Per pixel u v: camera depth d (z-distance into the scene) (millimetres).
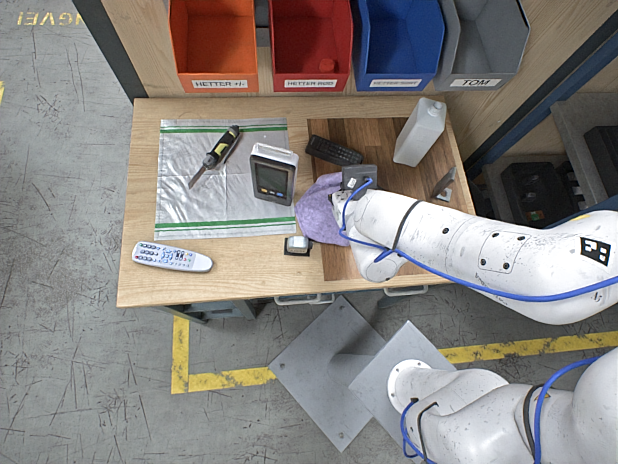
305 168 960
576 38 933
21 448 1423
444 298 1806
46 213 1756
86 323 1604
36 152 1861
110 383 1532
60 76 2033
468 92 1105
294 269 863
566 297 276
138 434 1479
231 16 758
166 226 867
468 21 824
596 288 270
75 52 2099
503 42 736
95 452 1443
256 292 835
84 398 1504
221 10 744
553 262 288
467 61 783
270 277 850
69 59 2078
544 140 1438
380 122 1035
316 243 891
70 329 1589
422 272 890
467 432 390
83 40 2134
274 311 1702
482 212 1446
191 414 1522
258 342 1648
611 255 286
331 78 674
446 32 693
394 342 811
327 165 969
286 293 841
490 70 781
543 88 1117
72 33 2144
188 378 1568
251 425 1530
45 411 1474
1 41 2075
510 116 1249
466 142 1396
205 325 1650
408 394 690
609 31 919
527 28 668
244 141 970
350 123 1023
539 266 293
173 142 947
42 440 1439
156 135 950
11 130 1889
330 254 883
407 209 444
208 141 959
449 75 693
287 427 1541
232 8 741
